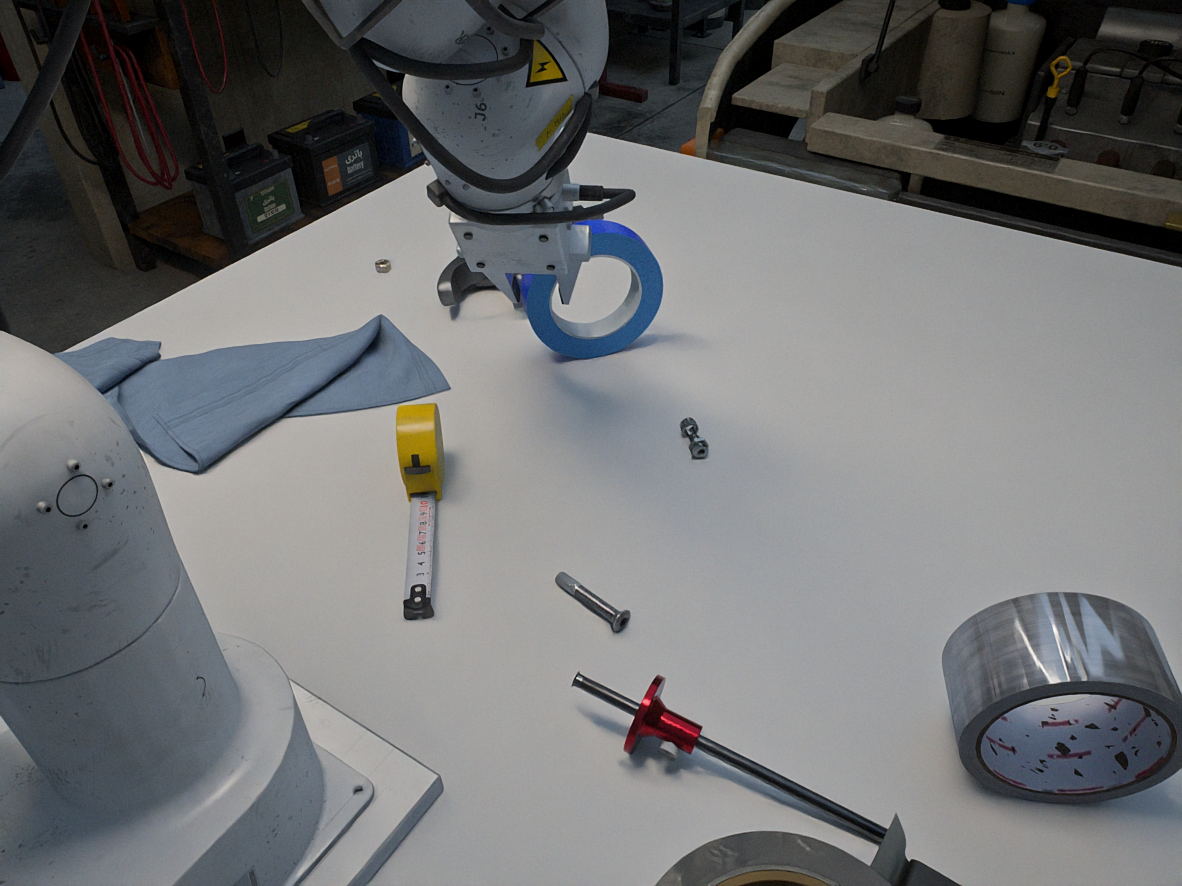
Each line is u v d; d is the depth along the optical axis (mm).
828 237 968
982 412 730
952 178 1264
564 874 448
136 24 1875
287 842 418
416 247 963
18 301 2456
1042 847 456
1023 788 468
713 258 935
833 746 501
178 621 349
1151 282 885
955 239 960
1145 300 859
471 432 719
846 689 529
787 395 751
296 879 429
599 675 539
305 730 441
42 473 274
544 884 445
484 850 458
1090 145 1558
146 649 335
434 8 387
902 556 610
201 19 2533
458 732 510
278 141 2482
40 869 364
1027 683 420
